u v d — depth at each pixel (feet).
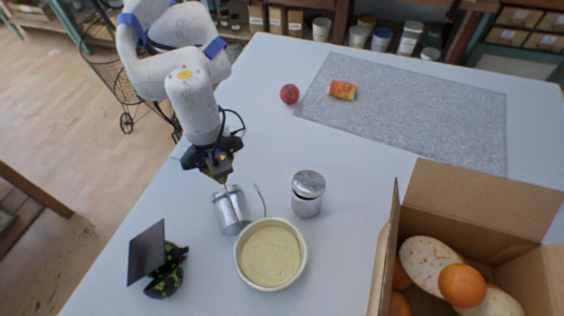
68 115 7.456
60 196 6.035
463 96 3.424
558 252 1.716
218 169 1.799
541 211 1.753
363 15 6.432
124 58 1.596
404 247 2.028
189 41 2.289
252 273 2.138
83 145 6.847
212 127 1.733
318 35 6.381
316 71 3.771
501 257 2.077
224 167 1.809
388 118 3.234
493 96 3.415
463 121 3.187
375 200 2.650
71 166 6.490
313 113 3.302
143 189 6.100
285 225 2.335
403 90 3.504
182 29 2.192
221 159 1.832
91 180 6.258
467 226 1.926
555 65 5.399
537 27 4.981
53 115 7.468
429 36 6.333
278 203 2.651
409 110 3.302
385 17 7.139
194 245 2.433
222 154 1.851
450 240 2.142
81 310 2.152
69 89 8.068
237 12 7.412
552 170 2.804
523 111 3.281
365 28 6.115
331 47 4.083
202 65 1.659
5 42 9.576
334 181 2.778
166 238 2.473
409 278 2.028
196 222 2.555
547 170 2.806
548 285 1.666
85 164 6.515
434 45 6.351
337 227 2.504
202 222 2.554
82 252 5.323
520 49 5.345
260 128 3.200
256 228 2.351
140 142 6.868
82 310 2.152
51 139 6.980
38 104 7.729
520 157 2.903
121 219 5.702
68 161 6.575
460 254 2.264
